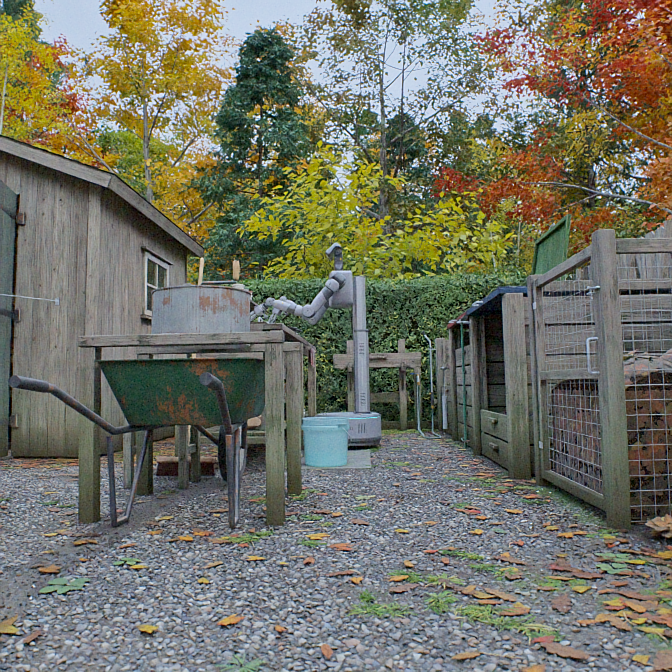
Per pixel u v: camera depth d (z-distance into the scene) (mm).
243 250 16972
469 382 4168
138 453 2602
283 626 1147
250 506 2336
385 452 4089
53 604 1259
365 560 1587
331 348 6234
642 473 1875
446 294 6184
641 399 1898
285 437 5304
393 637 1087
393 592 1337
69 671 960
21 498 2518
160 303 2240
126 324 4499
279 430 2034
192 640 1095
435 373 6206
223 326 2229
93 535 1858
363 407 4372
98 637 1104
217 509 2273
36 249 4052
